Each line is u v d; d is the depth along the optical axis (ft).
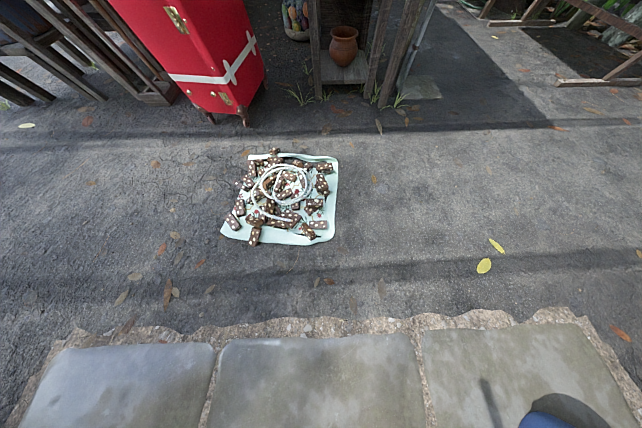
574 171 2.460
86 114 3.038
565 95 3.305
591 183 2.365
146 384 1.419
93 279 1.802
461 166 2.495
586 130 2.854
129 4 1.582
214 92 2.336
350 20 3.262
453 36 4.503
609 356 1.512
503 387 1.412
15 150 2.642
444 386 1.414
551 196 2.269
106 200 2.238
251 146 2.683
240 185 2.167
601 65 3.811
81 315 1.656
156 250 1.941
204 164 2.516
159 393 1.394
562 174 2.435
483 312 1.666
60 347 1.541
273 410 1.351
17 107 3.096
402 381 1.428
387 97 2.911
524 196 2.269
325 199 2.247
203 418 1.338
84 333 1.588
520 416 1.336
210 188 2.317
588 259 1.898
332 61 3.267
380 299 1.719
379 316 1.653
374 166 2.501
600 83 3.384
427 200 2.240
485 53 4.077
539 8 4.841
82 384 1.419
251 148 2.663
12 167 2.489
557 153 2.619
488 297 1.728
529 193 2.290
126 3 1.578
